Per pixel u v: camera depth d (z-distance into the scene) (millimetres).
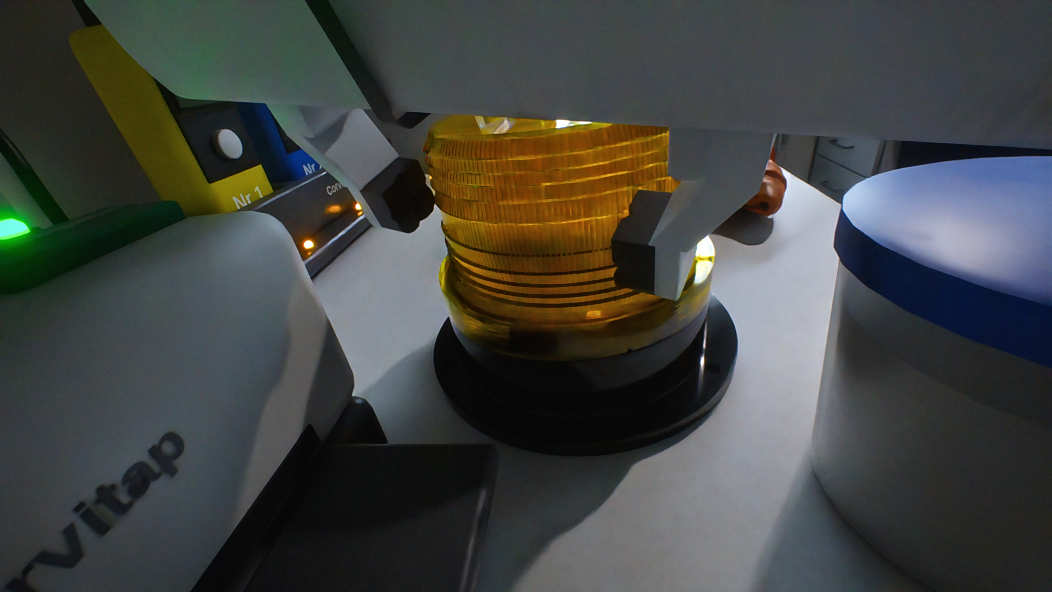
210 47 89
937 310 60
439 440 134
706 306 134
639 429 120
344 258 280
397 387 159
